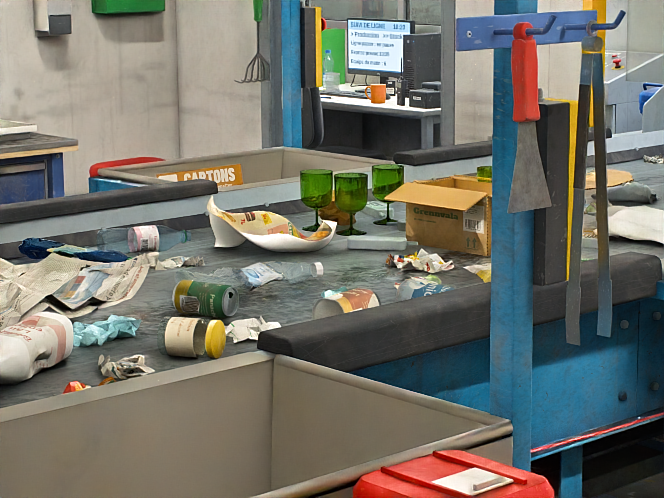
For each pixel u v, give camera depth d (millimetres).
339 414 2330
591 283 2908
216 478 2349
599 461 3428
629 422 3109
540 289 2817
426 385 2744
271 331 2491
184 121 6715
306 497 1890
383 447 2259
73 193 6443
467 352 2803
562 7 5165
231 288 3029
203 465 2338
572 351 2997
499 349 2107
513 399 2104
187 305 3039
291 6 4739
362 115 9369
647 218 3794
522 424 2123
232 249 3690
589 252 3621
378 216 4066
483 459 1945
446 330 2665
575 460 3059
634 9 7788
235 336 2883
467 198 3565
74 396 2254
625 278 2972
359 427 2298
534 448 2957
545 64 5247
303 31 4767
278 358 2437
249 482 2386
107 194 3820
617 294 2959
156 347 2819
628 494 4724
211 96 6560
